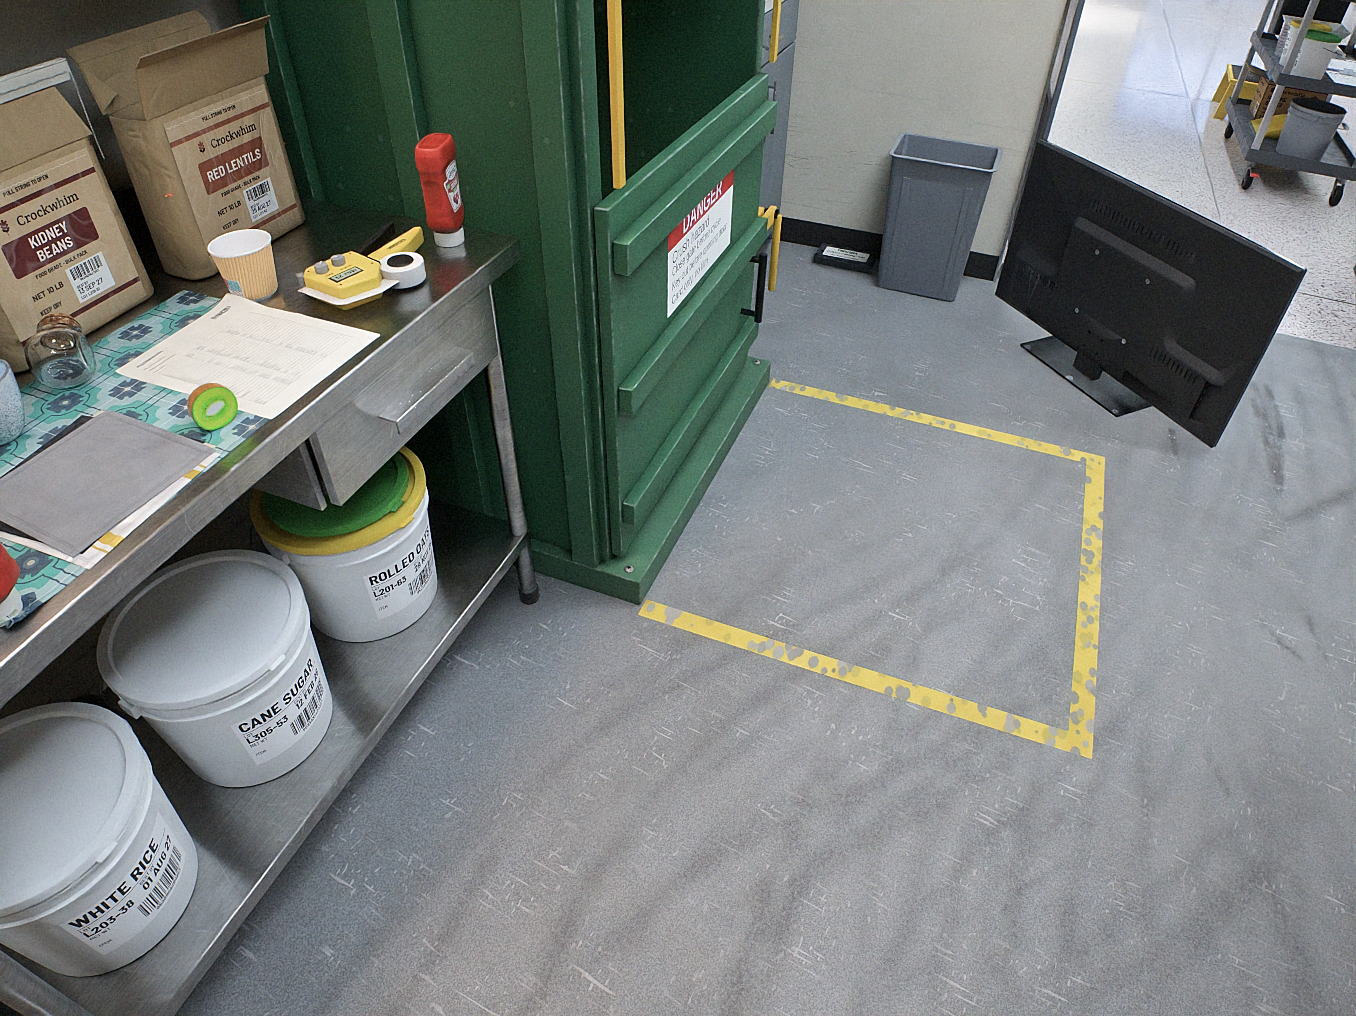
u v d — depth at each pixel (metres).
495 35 1.252
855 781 1.625
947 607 1.957
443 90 1.345
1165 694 1.773
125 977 1.134
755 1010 1.319
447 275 1.292
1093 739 1.692
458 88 1.332
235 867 1.261
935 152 2.929
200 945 1.172
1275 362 2.778
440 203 1.302
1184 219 2.219
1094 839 1.531
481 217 1.476
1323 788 1.599
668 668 1.824
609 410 1.662
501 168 1.397
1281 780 1.615
